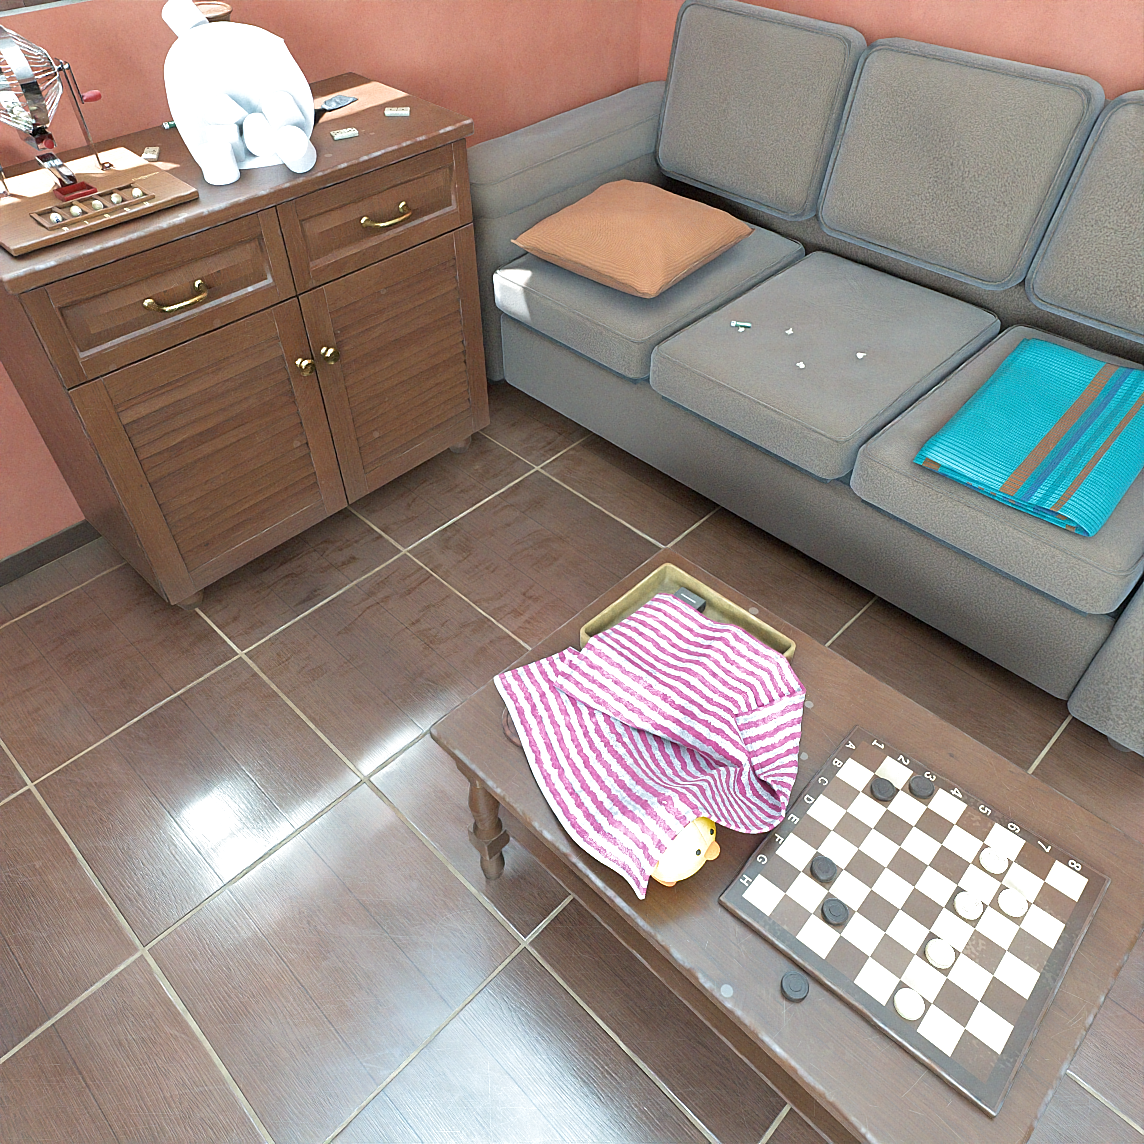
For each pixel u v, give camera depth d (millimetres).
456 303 1981
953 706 1740
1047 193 1777
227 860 1532
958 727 1706
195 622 1911
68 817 1594
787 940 995
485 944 1427
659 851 971
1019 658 1664
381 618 1914
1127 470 1524
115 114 1691
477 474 2251
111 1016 1362
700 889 1049
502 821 1410
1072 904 1024
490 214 2084
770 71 2033
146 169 1542
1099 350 1860
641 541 2073
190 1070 1309
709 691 1197
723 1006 968
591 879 1063
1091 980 978
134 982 1395
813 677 1265
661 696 1192
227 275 1560
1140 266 1687
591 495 2190
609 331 1949
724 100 2133
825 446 1680
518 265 2131
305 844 1550
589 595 1955
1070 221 1749
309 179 1568
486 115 2286
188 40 1559
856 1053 928
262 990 1383
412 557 2045
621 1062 1307
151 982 1395
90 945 1436
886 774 1141
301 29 1855
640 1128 1250
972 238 1872
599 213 2013
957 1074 904
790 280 2048
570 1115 1262
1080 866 1055
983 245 1864
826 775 1140
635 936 1282
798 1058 925
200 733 1713
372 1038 1334
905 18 2028
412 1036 1335
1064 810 1119
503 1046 1324
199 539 1801
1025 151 1750
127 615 1927
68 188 1468
